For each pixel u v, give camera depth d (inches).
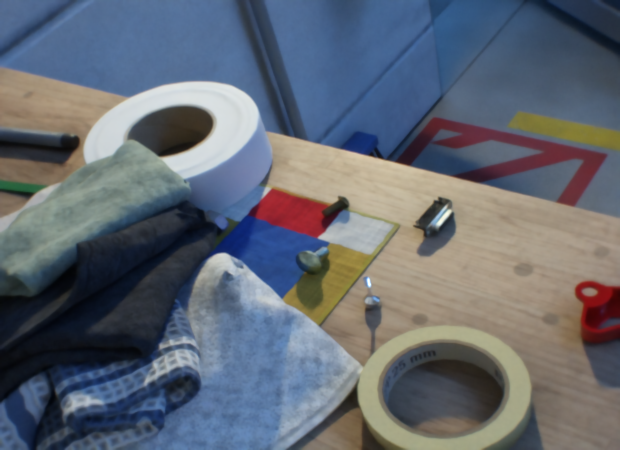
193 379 21.04
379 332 24.00
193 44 52.01
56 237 24.61
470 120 81.61
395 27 72.02
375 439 21.53
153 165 26.31
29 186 31.66
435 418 21.73
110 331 21.68
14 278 24.06
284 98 60.22
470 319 23.71
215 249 27.44
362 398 21.48
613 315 22.73
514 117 80.65
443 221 26.04
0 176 32.70
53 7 42.46
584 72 83.46
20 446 22.16
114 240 22.97
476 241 25.70
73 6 43.69
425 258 25.62
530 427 21.03
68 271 24.11
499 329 23.28
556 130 78.25
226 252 27.26
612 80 81.80
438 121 82.36
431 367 22.84
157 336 21.97
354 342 23.92
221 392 22.18
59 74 44.32
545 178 74.21
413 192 27.72
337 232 27.03
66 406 21.05
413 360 22.69
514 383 20.93
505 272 24.65
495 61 87.44
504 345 21.78
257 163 28.79
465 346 22.02
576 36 87.85
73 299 21.90
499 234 25.72
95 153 29.05
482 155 77.82
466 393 22.07
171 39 50.27
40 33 42.53
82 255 22.07
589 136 76.85
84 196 25.89
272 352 22.89
